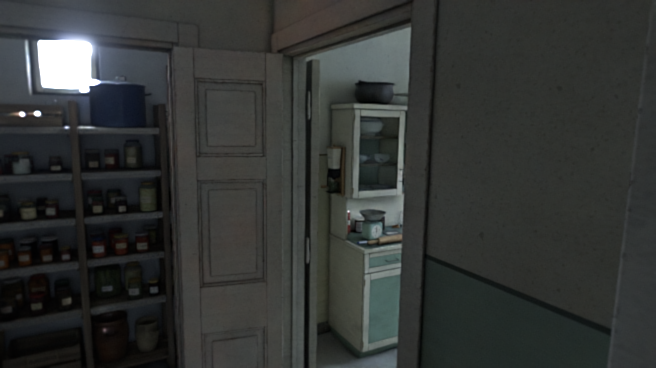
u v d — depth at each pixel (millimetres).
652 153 303
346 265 3242
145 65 2983
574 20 747
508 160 882
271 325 2000
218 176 1831
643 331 315
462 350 1027
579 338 770
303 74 1965
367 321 3101
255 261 1938
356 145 3076
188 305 1872
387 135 3452
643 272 313
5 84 2620
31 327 2861
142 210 2844
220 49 1864
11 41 2606
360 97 3195
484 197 943
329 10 1477
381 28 1329
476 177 959
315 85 2001
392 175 3423
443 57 1029
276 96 1854
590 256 745
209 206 1842
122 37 1669
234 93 1806
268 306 1982
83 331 3019
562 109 775
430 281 1114
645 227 310
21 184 2728
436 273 1092
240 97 1815
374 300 3116
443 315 1078
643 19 654
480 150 945
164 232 2880
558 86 779
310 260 2119
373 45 3426
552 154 796
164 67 3044
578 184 756
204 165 1807
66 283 2830
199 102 1776
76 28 1588
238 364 1984
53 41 1606
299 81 1960
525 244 858
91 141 2885
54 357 2676
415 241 1140
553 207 800
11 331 2808
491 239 932
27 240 2684
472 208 975
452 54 1002
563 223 785
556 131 787
